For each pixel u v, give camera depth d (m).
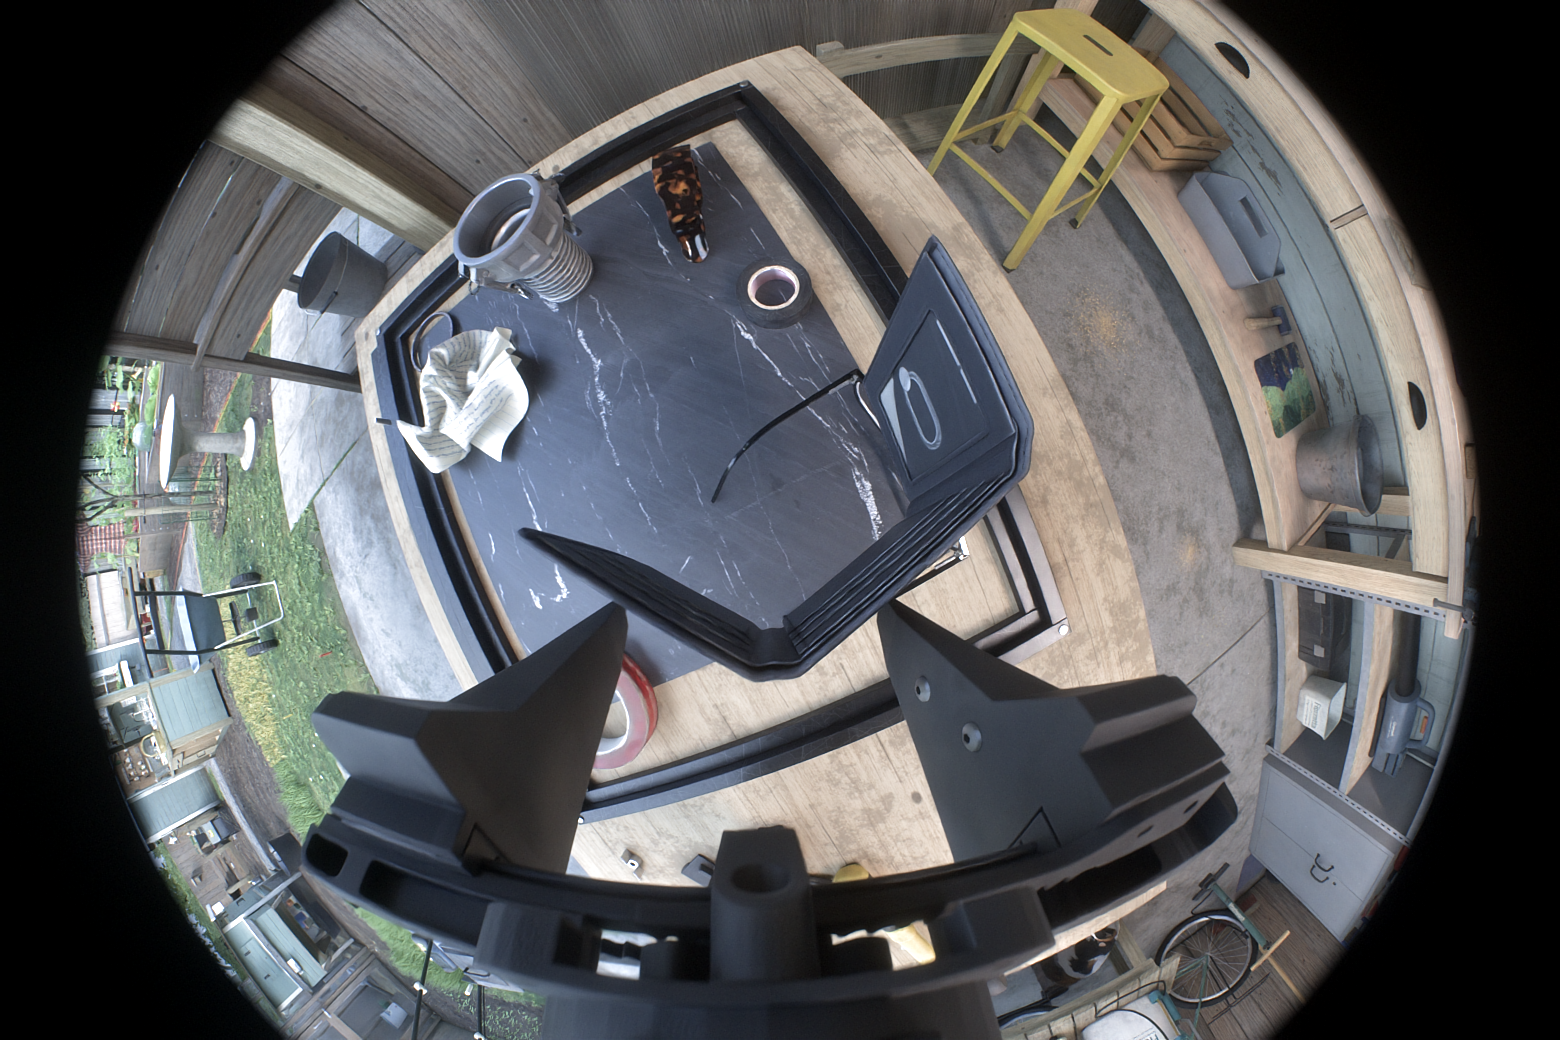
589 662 0.096
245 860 2.652
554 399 0.325
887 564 0.118
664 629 0.097
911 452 0.188
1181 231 0.682
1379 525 0.536
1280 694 0.917
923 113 0.878
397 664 1.280
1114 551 0.300
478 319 0.325
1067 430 0.295
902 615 0.110
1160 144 0.560
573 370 0.321
